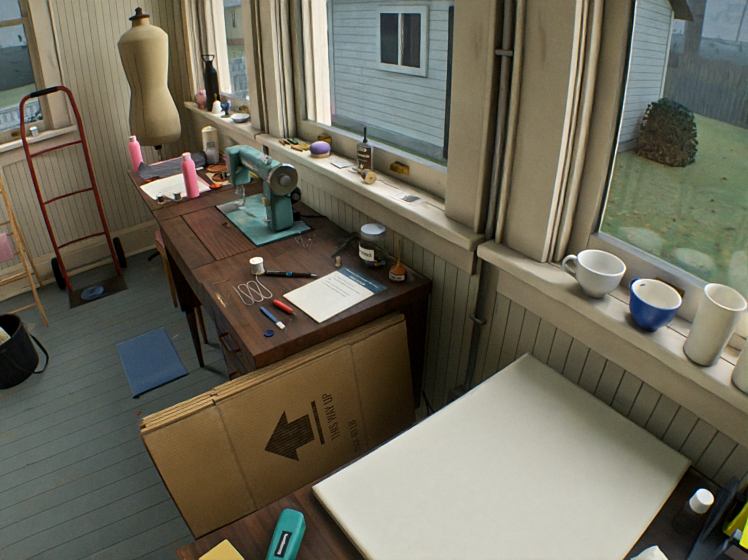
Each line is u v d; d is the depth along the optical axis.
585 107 0.713
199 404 0.849
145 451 1.557
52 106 2.178
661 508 0.589
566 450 0.686
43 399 1.742
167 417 0.817
